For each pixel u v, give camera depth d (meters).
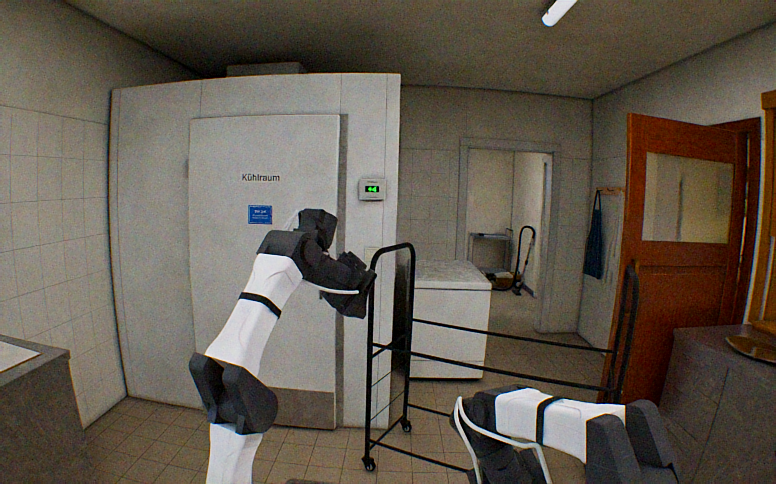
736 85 1.916
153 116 2.385
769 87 1.638
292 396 2.484
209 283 2.423
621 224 3.394
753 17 1.546
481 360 3.215
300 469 2.087
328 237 0.713
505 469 0.550
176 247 2.481
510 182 7.430
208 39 2.744
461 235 4.344
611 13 1.983
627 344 1.409
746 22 1.625
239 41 2.839
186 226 2.460
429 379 3.289
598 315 3.904
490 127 4.207
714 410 1.450
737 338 1.578
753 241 1.834
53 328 1.951
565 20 2.202
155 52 2.864
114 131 2.411
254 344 0.536
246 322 0.537
